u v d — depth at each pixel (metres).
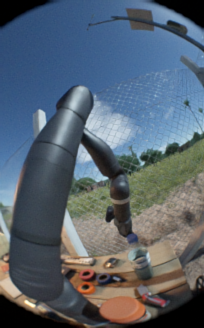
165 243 0.340
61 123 0.169
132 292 0.128
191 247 0.406
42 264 0.068
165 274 0.154
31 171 0.118
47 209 0.109
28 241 0.076
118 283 0.198
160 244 0.354
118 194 0.323
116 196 0.329
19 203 0.096
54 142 0.147
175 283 0.083
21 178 0.116
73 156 0.173
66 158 0.153
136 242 0.230
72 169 0.167
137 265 0.195
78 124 0.199
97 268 0.331
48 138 0.147
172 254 0.240
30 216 0.093
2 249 0.351
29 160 0.127
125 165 30.274
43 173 0.122
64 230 0.716
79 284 0.216
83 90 0.240
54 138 0.150
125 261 0.336
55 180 0.129
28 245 0.073
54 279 0.062
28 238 0.077
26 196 0.102
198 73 0.515
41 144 0.140
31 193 0.106
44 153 0.134
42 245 0.083
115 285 0.189
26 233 0.079
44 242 0.086
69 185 0.156
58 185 0.131
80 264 0.374
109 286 0.190
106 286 0.192
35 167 0.122
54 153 0.140
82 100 0.225
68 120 0.179
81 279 0.253
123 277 0.228
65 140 0.160
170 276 0.130
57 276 0.068
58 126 0.163
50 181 0.124
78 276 0.277
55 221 0.111
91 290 0.165
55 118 0.171
